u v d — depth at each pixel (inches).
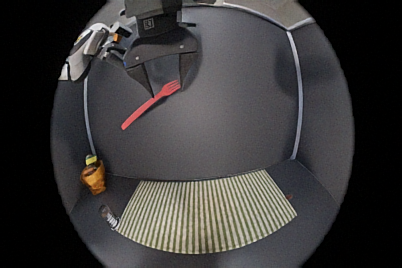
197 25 10.18
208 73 12.74
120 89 12.28
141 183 15.74
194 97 13.63
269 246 4.68
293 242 3.17
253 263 3.63
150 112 13.86
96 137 14.24
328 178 5.21
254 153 16.49
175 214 10.67
